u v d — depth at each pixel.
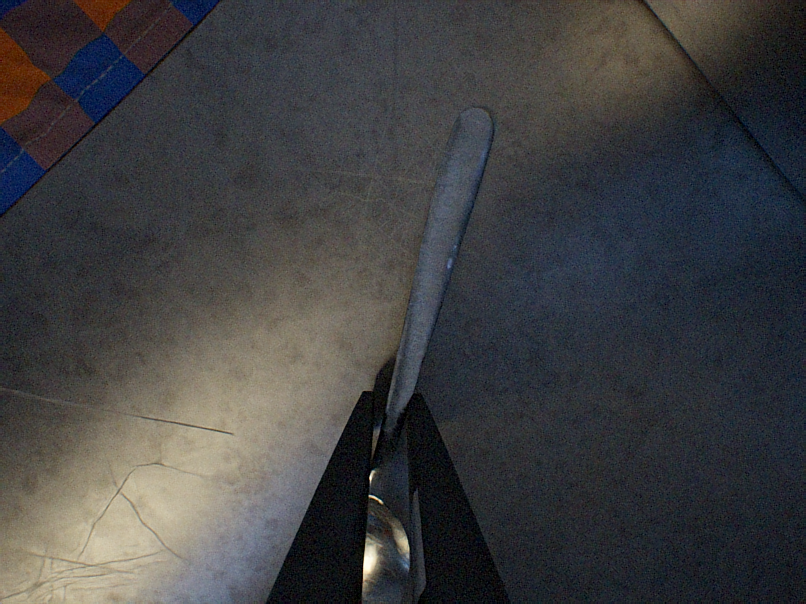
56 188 0.153
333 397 0.163
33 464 0.160
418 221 0.159
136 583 0.165
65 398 0.159
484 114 0.154
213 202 0.156
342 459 0.121
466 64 0.155
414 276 0.153
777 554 0.175
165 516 0.164
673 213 0.162
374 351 0.162
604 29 0.156
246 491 0.164
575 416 0.167
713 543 0.173
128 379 0.159
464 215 0.156
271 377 0.161
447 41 0.154
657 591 0.174
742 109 0.155
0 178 0.151
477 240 0.160
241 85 0.153
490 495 0.168
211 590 0.167
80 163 0.153
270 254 0.158
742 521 0.173
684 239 0.163
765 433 0.170
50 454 0.160
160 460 0.162
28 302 0.156
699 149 0.161
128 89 0.151
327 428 0.163
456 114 0.157
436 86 0.155
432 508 0.107
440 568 0.092
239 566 0.166
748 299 0.166
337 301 0.160
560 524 0.170
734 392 0.169
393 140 0.156
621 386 0.167
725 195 0.163
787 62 0.132
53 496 0.161
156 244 0.156
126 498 0.162
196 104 0.153
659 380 0.167
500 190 0.159
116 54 0.150
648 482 0.170
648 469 0.170
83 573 0.164
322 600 0.084
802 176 0.156
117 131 0.152
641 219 0.162
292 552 0.094
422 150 0.157
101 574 0.164
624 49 0.157
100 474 0.161
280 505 0.165
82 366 0.158
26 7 0.147
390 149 0.157
